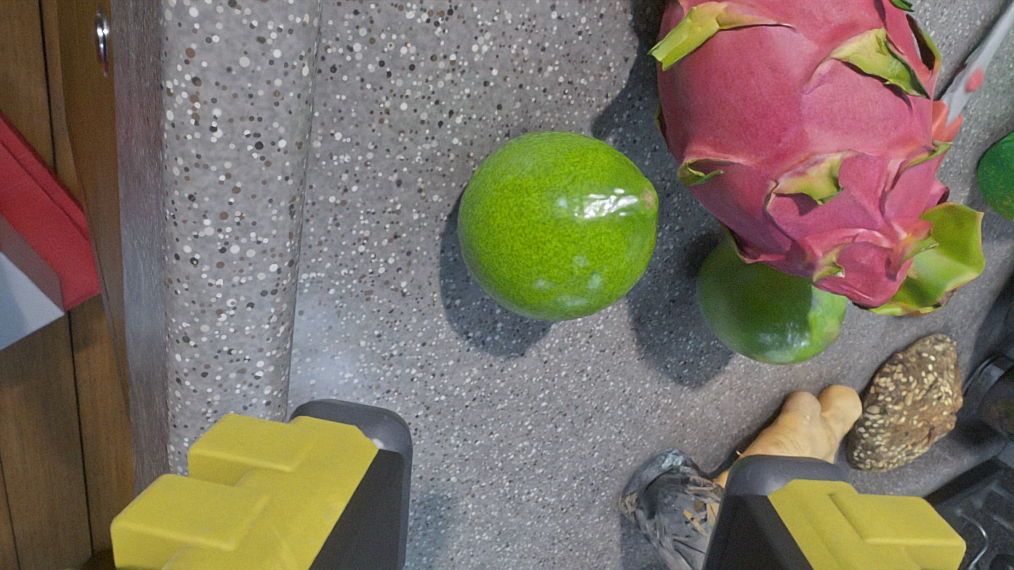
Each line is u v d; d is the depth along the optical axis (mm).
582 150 176
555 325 265
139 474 250
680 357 326
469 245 185
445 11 177
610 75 217
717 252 274
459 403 258
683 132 197
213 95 129
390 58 175
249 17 125
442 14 177
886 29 171
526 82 201
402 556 78
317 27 136
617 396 314
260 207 145
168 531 54
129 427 1231
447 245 216
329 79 170
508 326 251
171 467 174
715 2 175
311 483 62
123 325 420
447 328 235
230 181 139
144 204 166
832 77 166
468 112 196
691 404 356
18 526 1212
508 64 195
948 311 498
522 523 326
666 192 260
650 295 288
